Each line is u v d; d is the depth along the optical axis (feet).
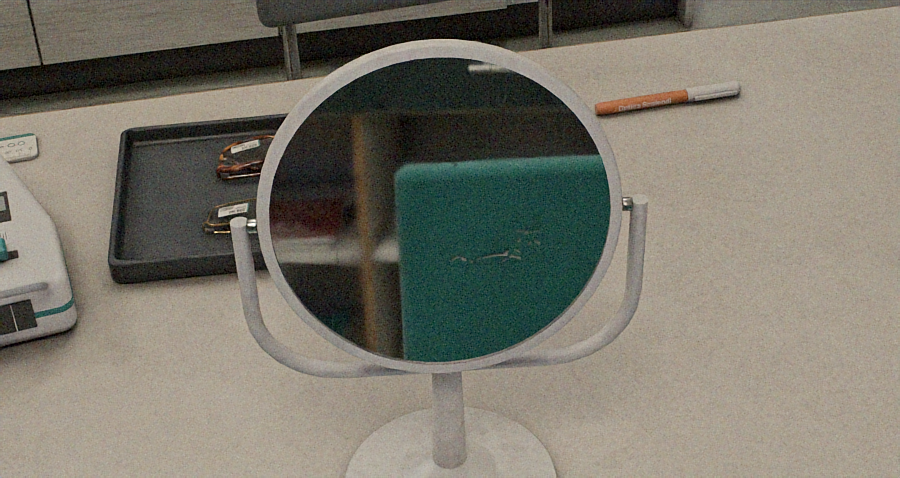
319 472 3.063
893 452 3.072
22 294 3.241
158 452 3.120
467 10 9.116
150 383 3.301
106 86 9.145
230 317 3.488
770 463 3.055
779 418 3.165
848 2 9.857
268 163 2.491
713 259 3.633
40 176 4.003
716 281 3.561
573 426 3.160
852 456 3.066
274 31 8.914
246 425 3.183
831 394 3.223
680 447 3.100
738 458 3.070
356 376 2.783
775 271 3.588
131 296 3.561
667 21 9.682
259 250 3.590
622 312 2.737
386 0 5.660
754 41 4.537
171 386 3.291
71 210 3.867
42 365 3.358
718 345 3.367
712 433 3.132
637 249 2.639
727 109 4.211
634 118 4.182
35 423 3.200
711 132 4.112
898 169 3.942
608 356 3.344
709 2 9.893
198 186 3.907
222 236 3.719
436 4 9.043
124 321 3.483
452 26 9.418
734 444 3.104
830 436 3.116
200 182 3.922
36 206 3.572
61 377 3.323
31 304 3.334
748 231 3.726
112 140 4.146
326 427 3.173
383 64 2.420
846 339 3.374
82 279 3.621
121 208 3.781
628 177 3.937
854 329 3.402
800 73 4.371
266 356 3.369
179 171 3.968
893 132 4.094
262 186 2.511
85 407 3.240
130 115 4.256
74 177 3.995
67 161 4.062
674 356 3.339
